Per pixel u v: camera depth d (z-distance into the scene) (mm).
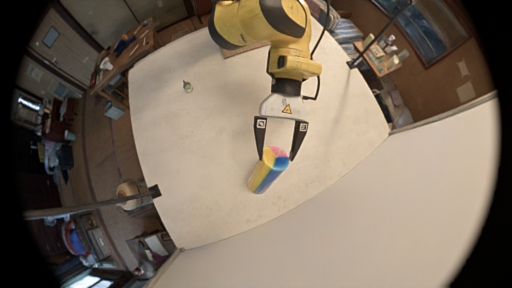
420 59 802
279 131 634
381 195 292
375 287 81
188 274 300
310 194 586
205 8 1651
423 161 245
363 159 627
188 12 1754
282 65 209
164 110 630
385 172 379
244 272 271
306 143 629
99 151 1360
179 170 581
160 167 577
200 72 677
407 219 153
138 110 624
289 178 597
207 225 540
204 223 541
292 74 252
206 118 631
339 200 427
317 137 637
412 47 830
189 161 591
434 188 142
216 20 208
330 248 237
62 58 659
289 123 643
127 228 1190
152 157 583
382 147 592
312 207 493
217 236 531
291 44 225
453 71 412
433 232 75
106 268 903
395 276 73
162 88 653
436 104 804
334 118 660
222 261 354
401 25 831
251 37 208
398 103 1225
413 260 70
